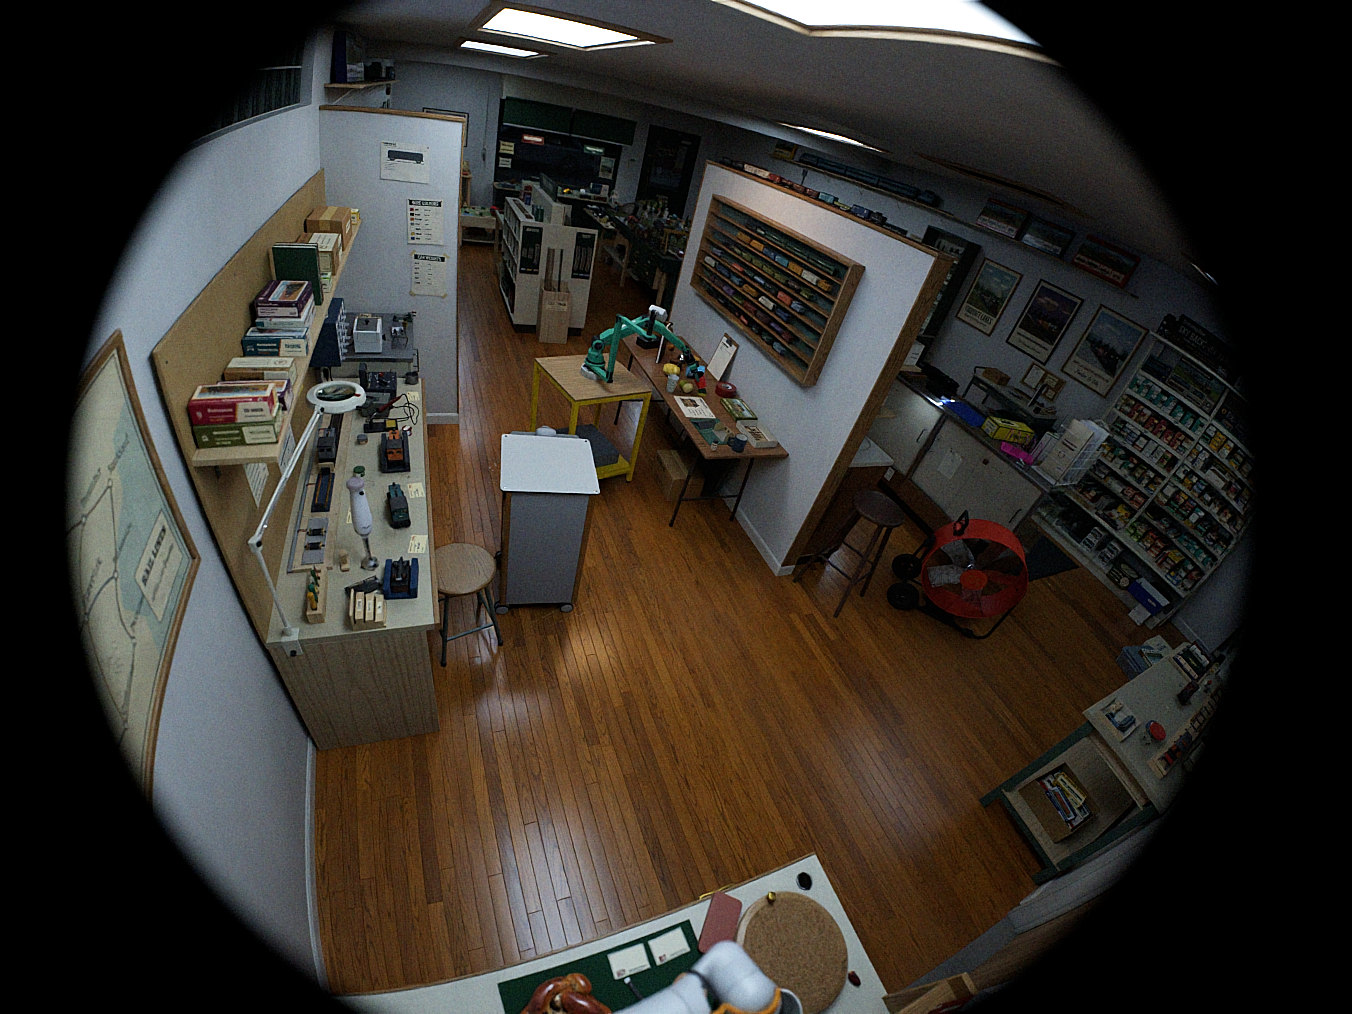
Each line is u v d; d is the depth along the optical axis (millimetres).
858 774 2460
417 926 1614
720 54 1960
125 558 804
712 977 600
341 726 1935
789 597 3337
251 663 1438
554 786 2129
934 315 6092
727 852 2061
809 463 3104
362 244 2997
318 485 2061
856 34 1006
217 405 1080
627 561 3268
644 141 10033
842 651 3073
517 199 5749
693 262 4229
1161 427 3952
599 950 1063
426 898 1693
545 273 5324
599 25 1776
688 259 4303
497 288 6612
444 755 2120
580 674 2578
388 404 2441
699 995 560
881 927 1912
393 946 1541
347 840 1769
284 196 1946
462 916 1678
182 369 1038
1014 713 2953
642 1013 528
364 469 2203
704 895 1280
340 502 2053
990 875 2145
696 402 3526
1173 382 3863
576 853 1941
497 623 2511
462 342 5170
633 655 2735
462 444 3842
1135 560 4431
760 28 1303
